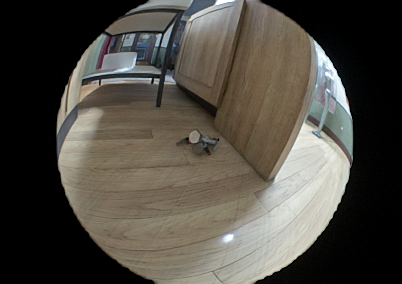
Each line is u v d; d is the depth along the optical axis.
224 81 0.627
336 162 0.888
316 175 0.573
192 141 0.491
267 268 0.160
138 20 0.633
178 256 0.194
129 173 0.353
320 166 0.688
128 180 0.331
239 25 0.474
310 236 0.222
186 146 0.548
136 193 0.305
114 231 0.189
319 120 2.490
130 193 0.298
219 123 0.720
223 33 0.580
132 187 0.316
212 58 0.692
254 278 0.131
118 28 0.678
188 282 0.129
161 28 1.036
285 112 0.382
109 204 0.243
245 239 0.255
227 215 0.316
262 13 0.334
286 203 0.376
